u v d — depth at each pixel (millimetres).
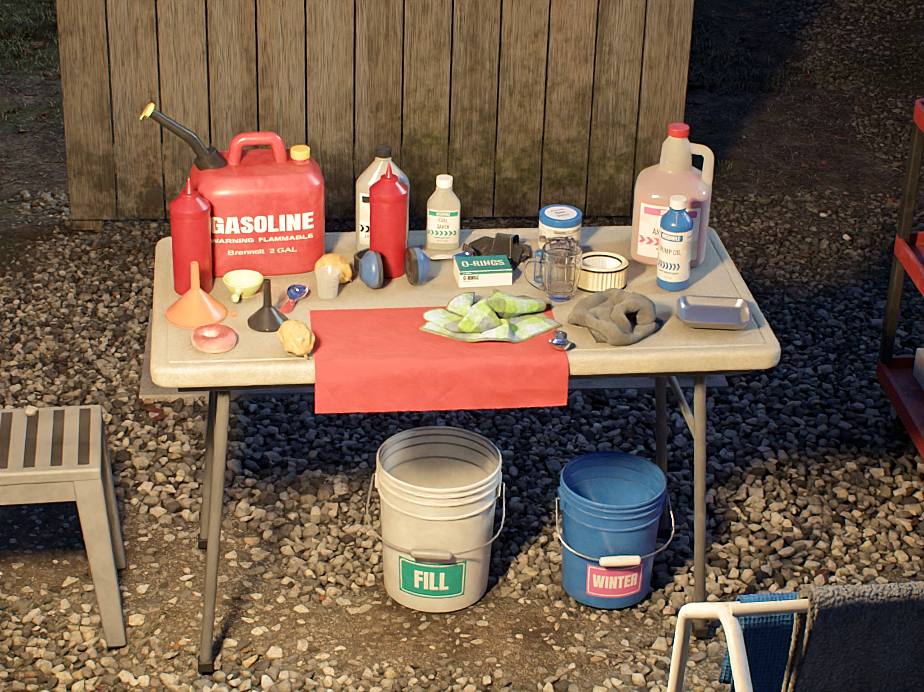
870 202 6309
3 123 6739
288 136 5778
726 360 3736
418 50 5689
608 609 4260
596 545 4164
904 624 2375
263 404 5008
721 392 5157
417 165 5857
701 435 3927
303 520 4534
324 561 4394
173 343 3695
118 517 4262
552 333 3776
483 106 5786
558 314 3853
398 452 4263
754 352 3740
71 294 5541
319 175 3940
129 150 5758
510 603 4264
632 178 5937
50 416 4077
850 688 2413
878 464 4865
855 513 4640
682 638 2566
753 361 3744
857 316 5567
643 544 4184
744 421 5052
